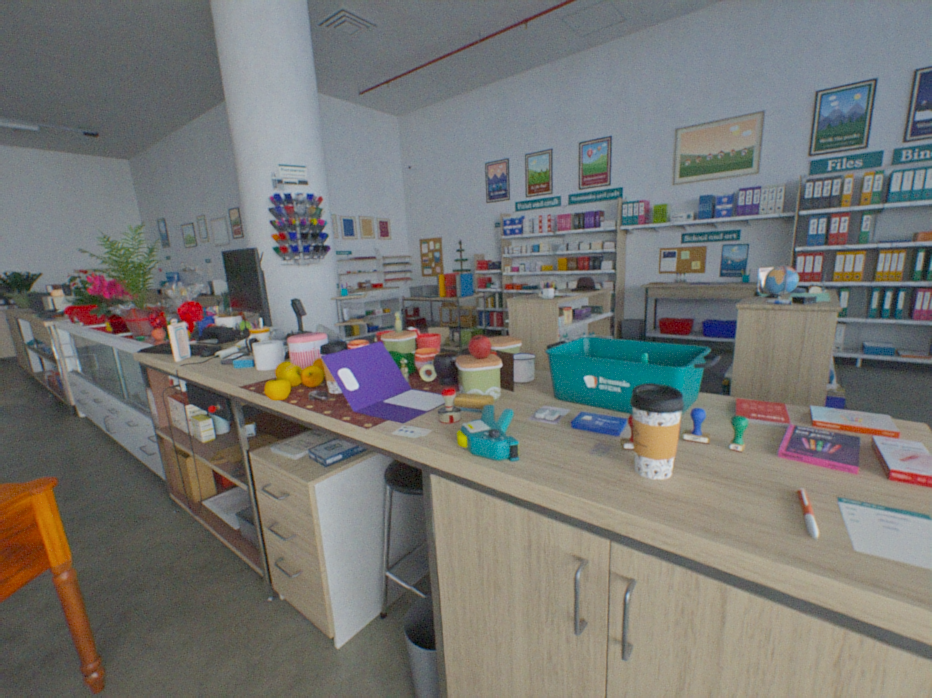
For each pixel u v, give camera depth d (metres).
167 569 1.983
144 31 5.106
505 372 1.295
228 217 8.070
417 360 1.476
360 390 1.230
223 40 4.025
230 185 7.772
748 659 0.607
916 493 0.679
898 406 3.505
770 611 0.576
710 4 5.100
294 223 4.152
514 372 1.378
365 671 1.441
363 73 6.507
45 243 9.761
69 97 6.872
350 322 4.897
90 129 8.408
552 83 6.476
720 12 5.075
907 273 4.521
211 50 5.619
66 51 5.474
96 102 7.120
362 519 1.560
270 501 1.586
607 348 1.309
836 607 0.516
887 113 4.407
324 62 6.097
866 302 4.751
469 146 7.614
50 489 1.252
